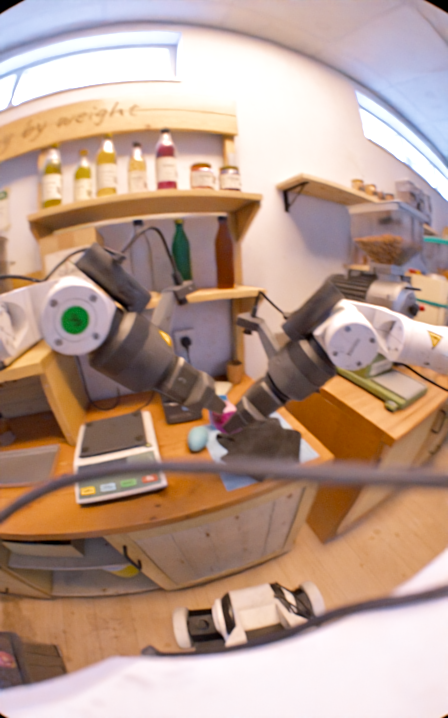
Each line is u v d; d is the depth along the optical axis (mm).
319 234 956
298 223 902
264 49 398
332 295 265
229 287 804
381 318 293
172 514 432
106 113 413
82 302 165
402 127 821
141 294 239
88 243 494
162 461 55
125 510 432
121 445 531
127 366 235
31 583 438
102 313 180
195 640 415
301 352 299
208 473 51
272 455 556
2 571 344
